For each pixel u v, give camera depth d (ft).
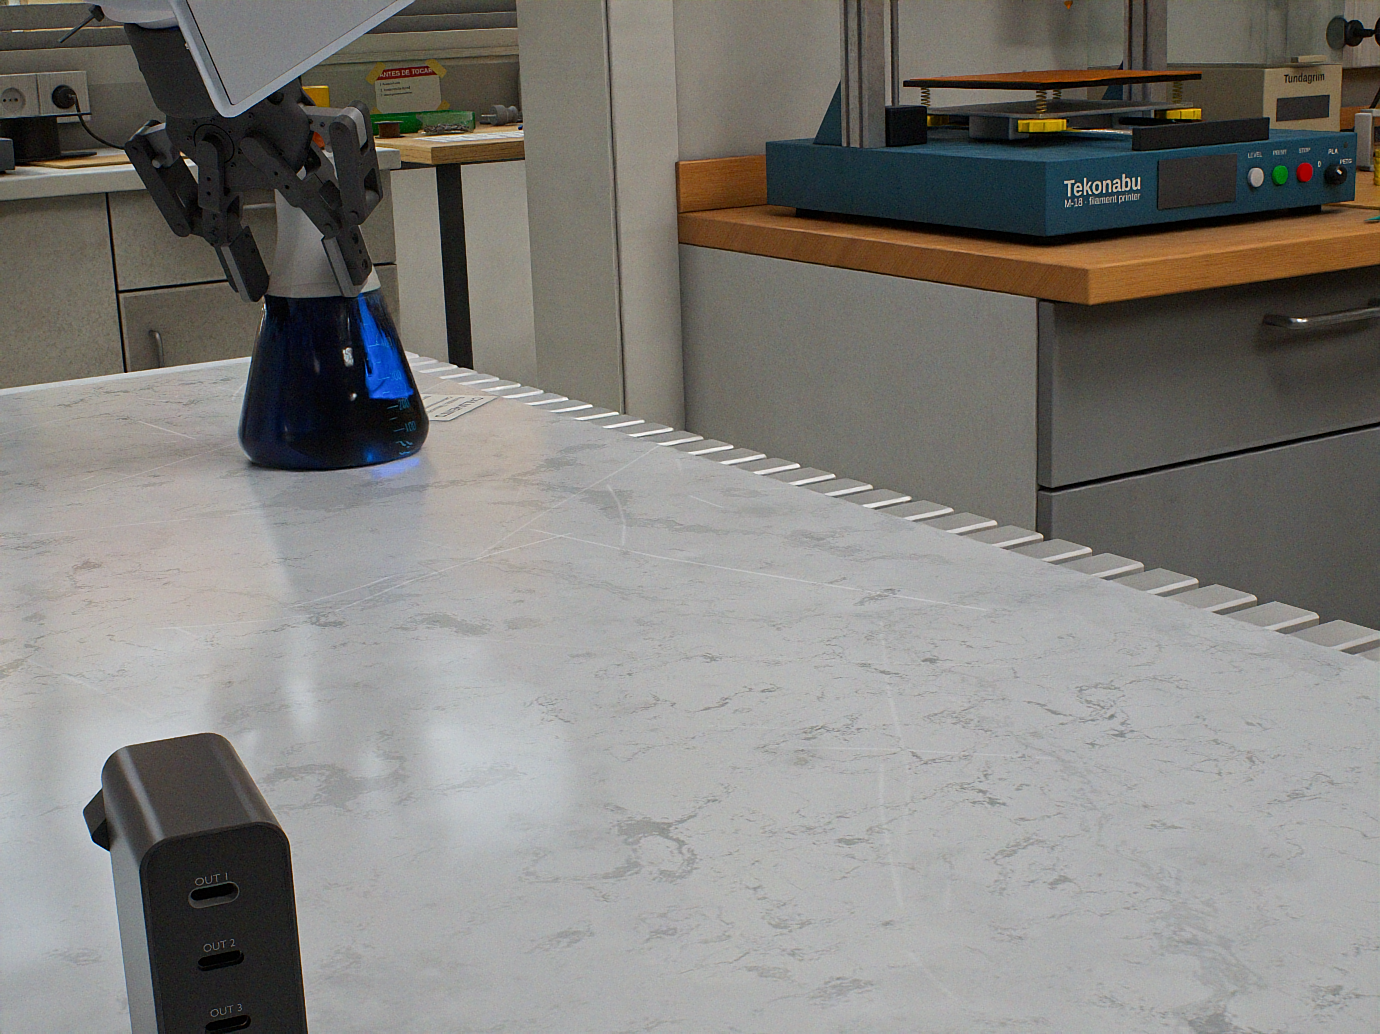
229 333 9.991
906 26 6.824
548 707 2.302
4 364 9.443
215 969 1.297
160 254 9.731
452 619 2.650
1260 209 5.580
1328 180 5.684
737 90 6.522
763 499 3.227
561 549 2.974
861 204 5.849
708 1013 1.589
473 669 2.445
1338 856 1.828
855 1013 1.580
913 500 5.619
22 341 9.466
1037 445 5.138
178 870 1.272
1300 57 6.304
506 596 2.745
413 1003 1.622
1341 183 5.676
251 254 3.569
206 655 2.538
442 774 2.111
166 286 9.936
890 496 3.224
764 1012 1.587
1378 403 5.714
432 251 12.462
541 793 2.049
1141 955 1.656
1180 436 5.320
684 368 6.582
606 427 3.854
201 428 3.965
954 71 6.968
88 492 3.455
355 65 11.963
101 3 1.791
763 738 2.179
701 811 1.988
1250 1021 1.543
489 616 2.657
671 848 1.903
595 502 3.249
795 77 6.630
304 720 2.289
